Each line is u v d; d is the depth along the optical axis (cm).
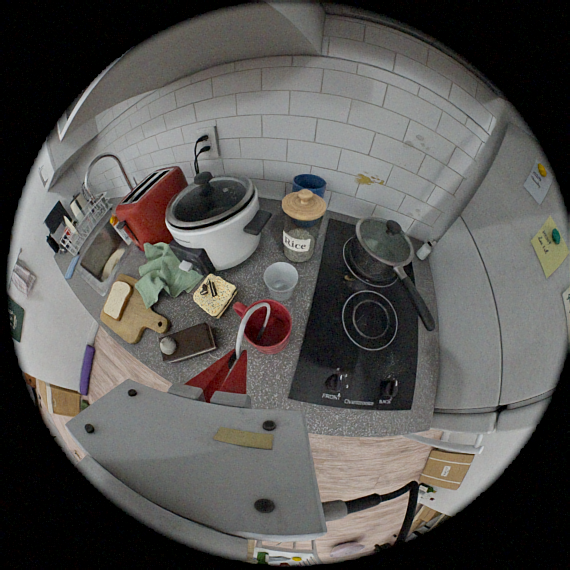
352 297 40.0
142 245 39.7
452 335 32.6
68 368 51.8
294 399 28.8
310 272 43.4
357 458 77.3
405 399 28.0
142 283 35.5
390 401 28.1
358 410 28.0
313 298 39.4
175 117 30.7
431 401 27.3
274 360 33.0
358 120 28.4
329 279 42.0
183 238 29.8
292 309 38.5
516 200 11.2
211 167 49.5
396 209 47.4
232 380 11.2
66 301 62.8
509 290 16.0
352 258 43.1
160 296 37.8
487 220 23.1
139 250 43.5
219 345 33.6
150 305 34.7
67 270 37.3
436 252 47.5
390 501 43.0
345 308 38.5
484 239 24.9
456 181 29.6
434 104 15.1
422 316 29.1
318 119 31.0
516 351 10.5
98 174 47.8
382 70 13.5
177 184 39.7
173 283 39.6
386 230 36.6
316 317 37.2
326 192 50.7
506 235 16.8
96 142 26.9
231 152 43.8
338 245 47.6
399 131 26.7
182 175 40.6
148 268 37.2
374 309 38.7
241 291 40.0
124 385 6.1
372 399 28.6
